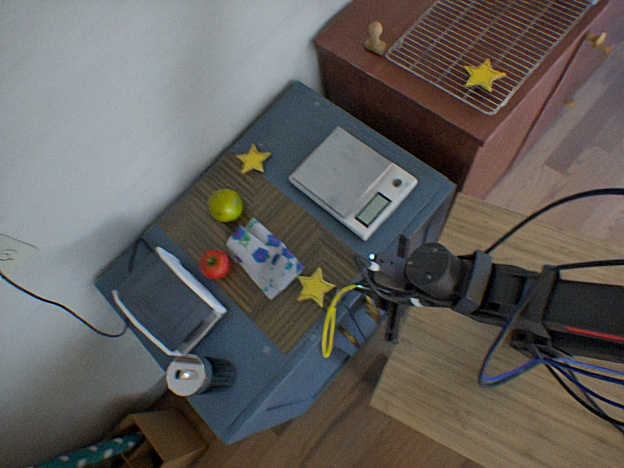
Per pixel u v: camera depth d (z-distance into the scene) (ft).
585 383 2.117
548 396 2.128
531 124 4.031
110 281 2.849
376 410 4.631
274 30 2.731
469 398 2.193
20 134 1.938
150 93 2.325
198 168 3.028
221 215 2.667
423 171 2.688
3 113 1.827
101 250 2.813
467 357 2.264
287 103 3.090
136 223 2.903
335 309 2.491
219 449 4.804
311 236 2.675
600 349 1.591
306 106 3.047
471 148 2.678
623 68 5.495
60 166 2.193
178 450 4.208
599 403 2.076
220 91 2.713
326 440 4.622
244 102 2.953
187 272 2.575
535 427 2.092
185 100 2.543
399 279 1.821
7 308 2.523
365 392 4.717
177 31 2.209
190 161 2.918
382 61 2.814
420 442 4.441
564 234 2.391
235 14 2.420
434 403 2.217
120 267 2.873
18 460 3.683
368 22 2.957
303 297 2.512
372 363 4.811
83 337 3.268
